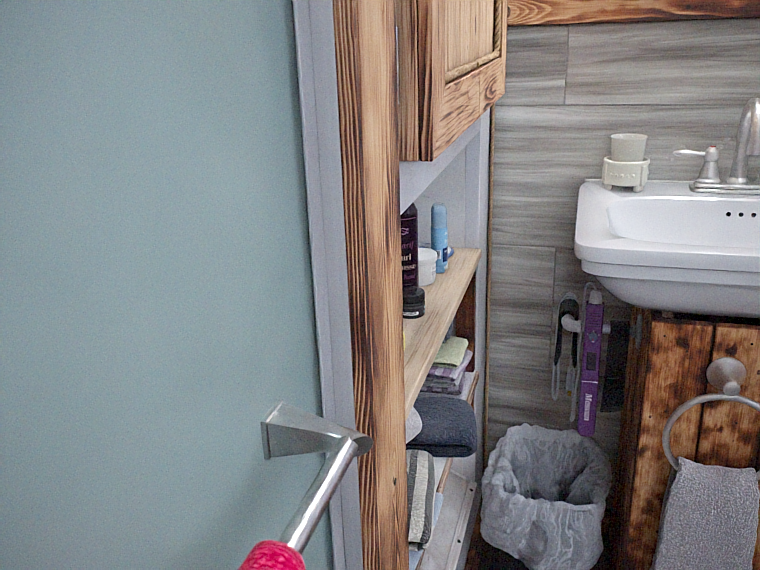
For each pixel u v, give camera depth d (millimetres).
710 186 1339
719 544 1160
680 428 1189
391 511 778
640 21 1350
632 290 1111
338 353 654
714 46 1330
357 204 599
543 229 1544
